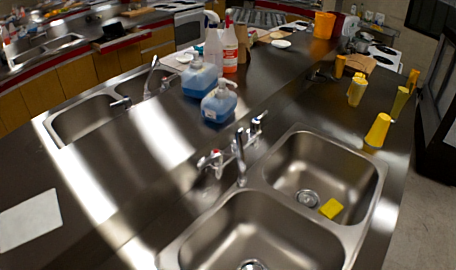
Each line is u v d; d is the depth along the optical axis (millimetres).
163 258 605
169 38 3072
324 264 725
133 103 968
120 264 580
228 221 841
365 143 994
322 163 1075
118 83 1362
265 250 820
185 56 1615
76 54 2169
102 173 643
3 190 554
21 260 407
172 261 601
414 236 1528
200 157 764
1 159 842
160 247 632
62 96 2231
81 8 4164
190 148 735
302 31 1792
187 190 784
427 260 1350
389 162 903
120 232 596
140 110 887
